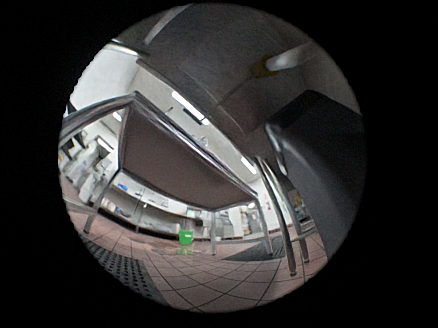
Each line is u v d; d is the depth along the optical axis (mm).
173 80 332
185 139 426
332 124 78
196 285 144
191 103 411
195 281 179
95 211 213
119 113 1763
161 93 1673
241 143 609
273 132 227
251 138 580
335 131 71
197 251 915
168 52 218
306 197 191
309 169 122
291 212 351
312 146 115
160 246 805
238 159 3228
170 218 2482
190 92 386
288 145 182
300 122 156
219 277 229
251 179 4180
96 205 248
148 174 661
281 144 219
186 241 1631
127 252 236
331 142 78
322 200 89
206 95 401
